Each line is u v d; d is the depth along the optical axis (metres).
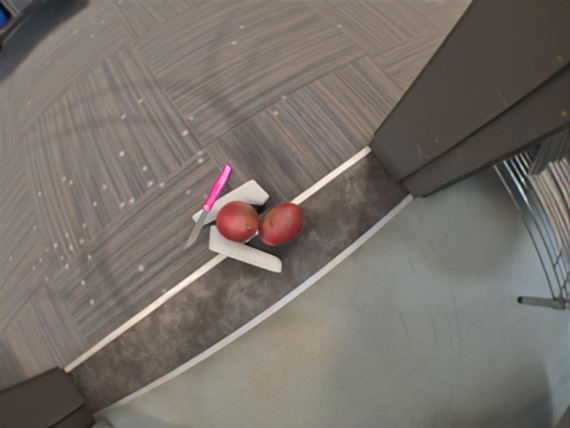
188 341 0.433
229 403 0.411
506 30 0.132
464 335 0.441
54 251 0.451
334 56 0.553
